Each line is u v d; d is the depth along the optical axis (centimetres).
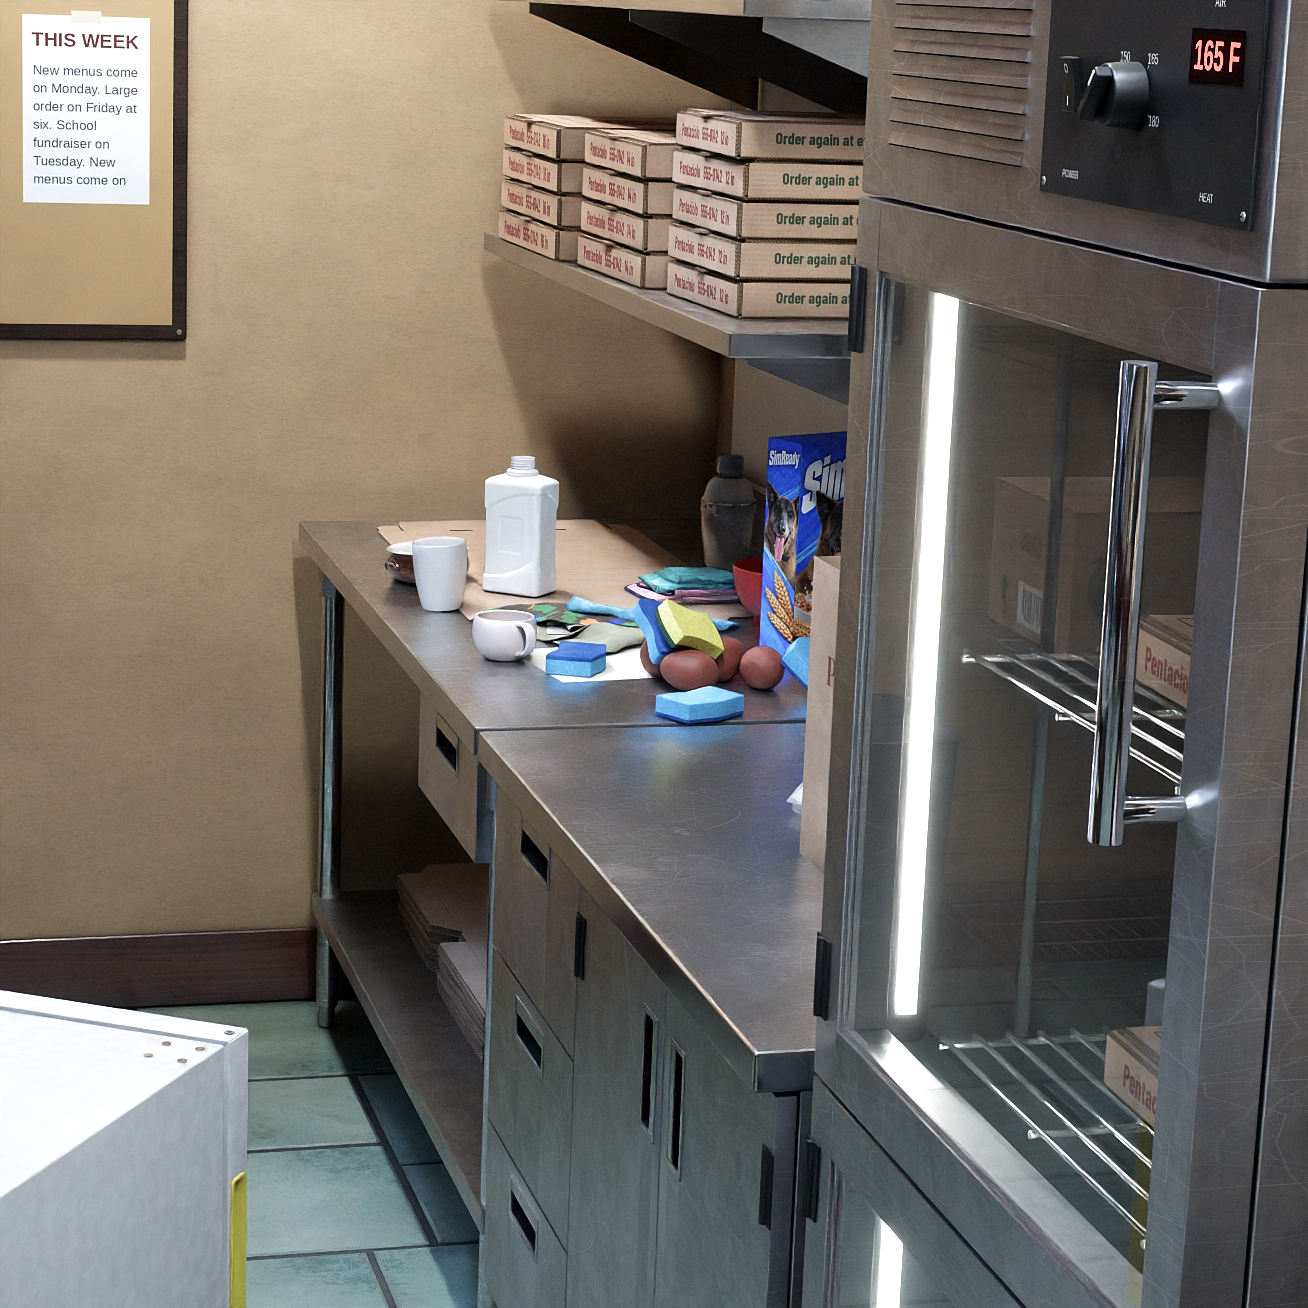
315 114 523.8
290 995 555.8
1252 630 185.3
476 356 540.2
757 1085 272.8
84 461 526.4
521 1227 378.4
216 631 538.7
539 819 352.5
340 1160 482.7
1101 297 202.9
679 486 555.1
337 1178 475.4
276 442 534.3
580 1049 345.9
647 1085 319.2
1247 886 189.1
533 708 397.9
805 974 294.2
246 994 553.6
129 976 547.2
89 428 525.4
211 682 540.5
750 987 289.7
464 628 445.4
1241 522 183.6
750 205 398.3
